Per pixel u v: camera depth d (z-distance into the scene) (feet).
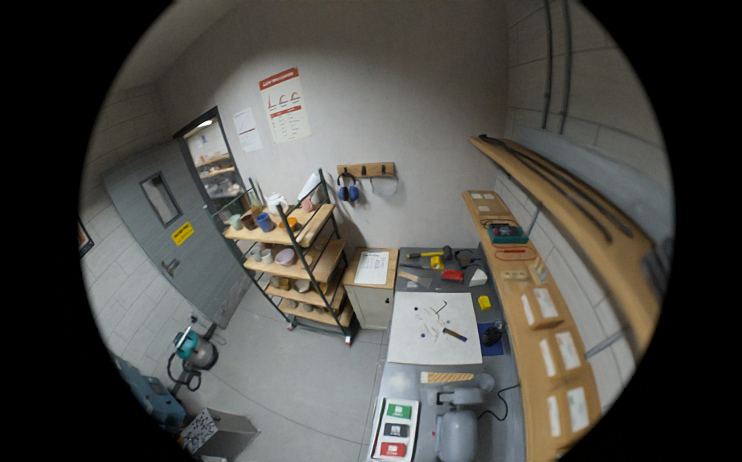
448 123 2.753
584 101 0.867
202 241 4.931
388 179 3.570
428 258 4.029
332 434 2.825
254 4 1.731
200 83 2.718
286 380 3.999
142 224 2.794
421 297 3.178
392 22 1.942
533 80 1.507
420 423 1.552
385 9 1.820
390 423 1.547
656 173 0.350
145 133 2.750
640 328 0.202
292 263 3.809
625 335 0.467
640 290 0.274
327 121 3.083
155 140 3.137
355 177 3.670
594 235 0.572
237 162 3.920
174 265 3.747
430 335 2.561
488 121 2.571
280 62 2.483
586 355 0.737
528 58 1.445
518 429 1.091
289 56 2.412
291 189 4.122
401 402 1.818
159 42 1.287
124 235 2.430
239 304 6.293
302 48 2.318
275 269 3.686
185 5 0.915
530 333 1.107
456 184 3.356
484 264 3.529
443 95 2.505
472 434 1.044
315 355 4.704
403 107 2.745
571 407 0.461
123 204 2.211
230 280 6.036
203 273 4.823
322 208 3.685
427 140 2.996
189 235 4.414
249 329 5.371
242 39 2.172
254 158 3.780
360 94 2.724
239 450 1.934
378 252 4.469
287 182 4.025
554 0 0.587
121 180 2.102
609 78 0.519
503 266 1.748
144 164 2.752
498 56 1.919
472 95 2.397
